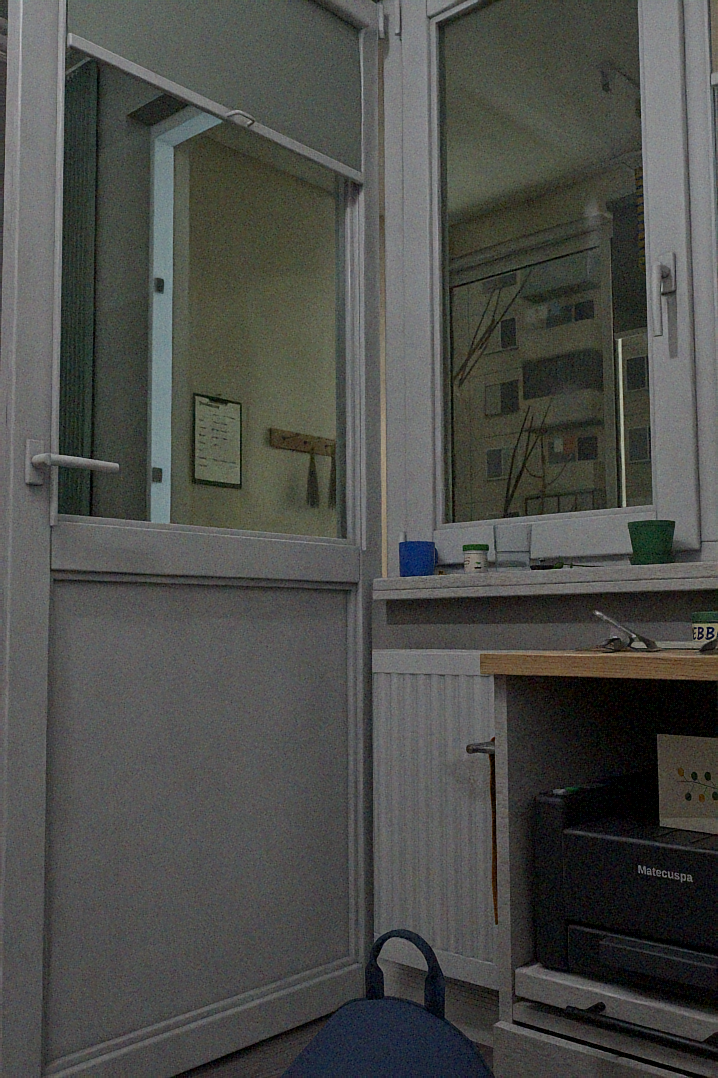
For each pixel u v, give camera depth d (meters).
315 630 2.148
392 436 2.317
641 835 1.143
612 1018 1.059
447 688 1.939
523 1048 1.167
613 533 1.915
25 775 1.609
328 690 2.166
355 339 2.268
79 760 1.716
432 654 1.967
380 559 2.269
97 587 1.762
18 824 1.595
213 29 1.980
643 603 1.795
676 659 1.068
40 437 1.664
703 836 1.128
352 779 2.183
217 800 1.928
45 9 1.720
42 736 1.635
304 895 2.079
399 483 2.295
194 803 1.888
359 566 2.222
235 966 1.936
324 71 2.210
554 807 1.194
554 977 1.157
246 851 1.973
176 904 1.844
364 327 2.254
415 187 2.290
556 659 1.163
